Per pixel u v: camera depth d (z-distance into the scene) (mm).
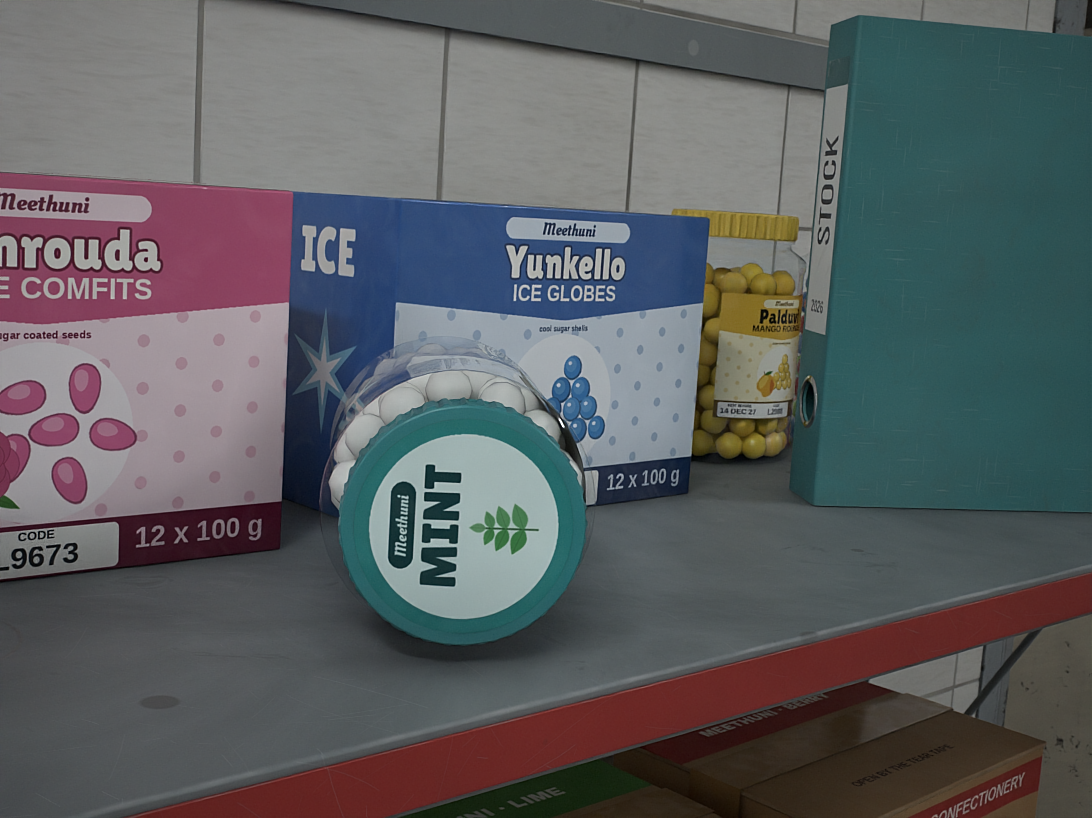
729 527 815
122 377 632
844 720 1203
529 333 790
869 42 850
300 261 786
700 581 690
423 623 533
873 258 872
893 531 832
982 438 904
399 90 1025
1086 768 2979
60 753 435
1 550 609
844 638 628
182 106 916
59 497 622
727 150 1269
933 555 777
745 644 592
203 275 650
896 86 858
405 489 524
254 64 945
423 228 729
